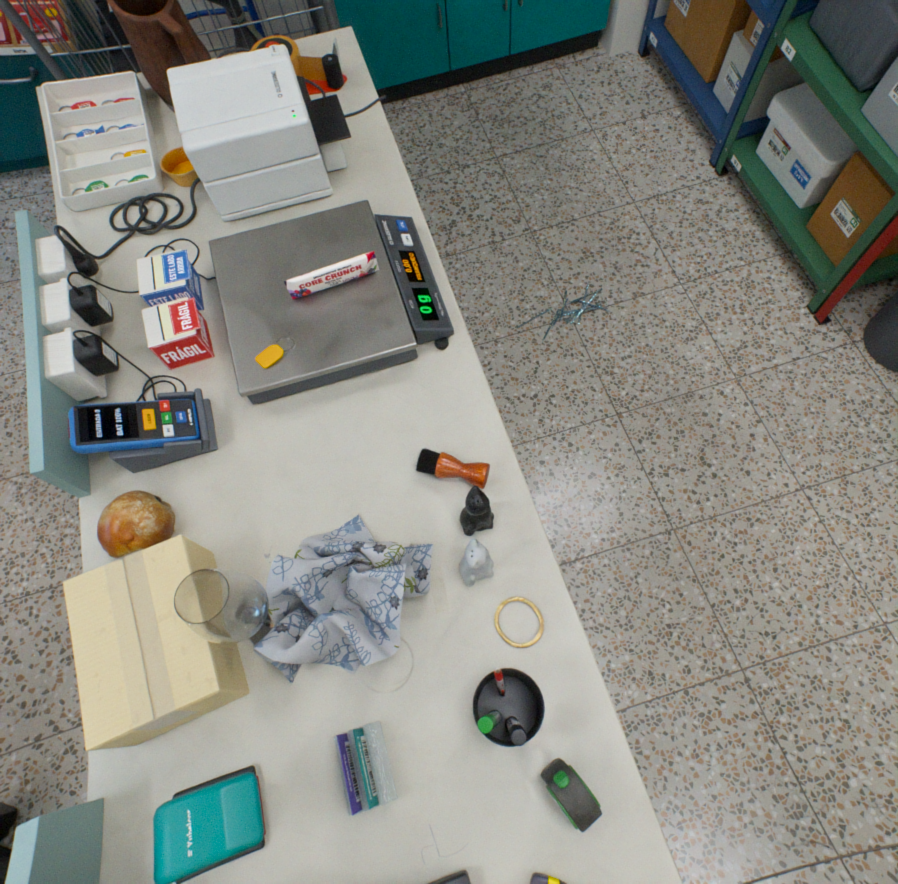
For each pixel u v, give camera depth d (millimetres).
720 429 1913
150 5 1194
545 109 2521
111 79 1285
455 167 2419
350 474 939
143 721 719
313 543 871
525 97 2555
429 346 1027
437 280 1081
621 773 761
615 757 768
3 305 2247
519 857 732
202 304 1074
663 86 2536
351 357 957
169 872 600
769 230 2213
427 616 847
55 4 2190
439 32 2347
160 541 885
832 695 1600
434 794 762
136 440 903
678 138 2417
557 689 802
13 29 2141
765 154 2161
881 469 1835
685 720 1591
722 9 2178
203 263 1121
